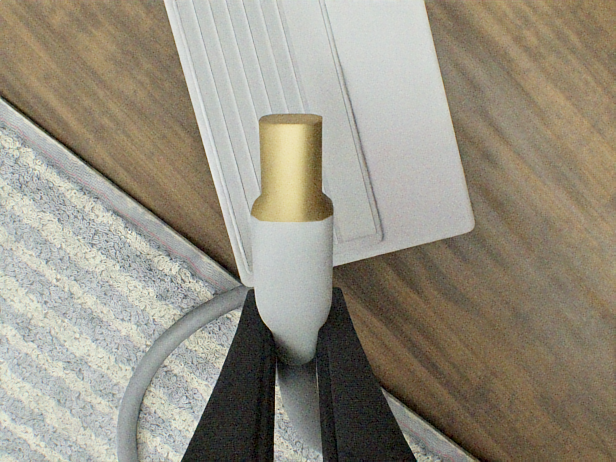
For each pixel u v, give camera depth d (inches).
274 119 3.02
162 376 8.01
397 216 6.60
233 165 6.53
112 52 7.72
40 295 7.93
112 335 7.96
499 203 7.79
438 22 7.55
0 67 7.78
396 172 6.54
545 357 8.00
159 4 7.63
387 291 7.97
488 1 7.51
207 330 7.93
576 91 7.60
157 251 7.83
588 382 8.03
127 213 7.79
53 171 7.75
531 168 7.73
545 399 8.07
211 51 6.41
